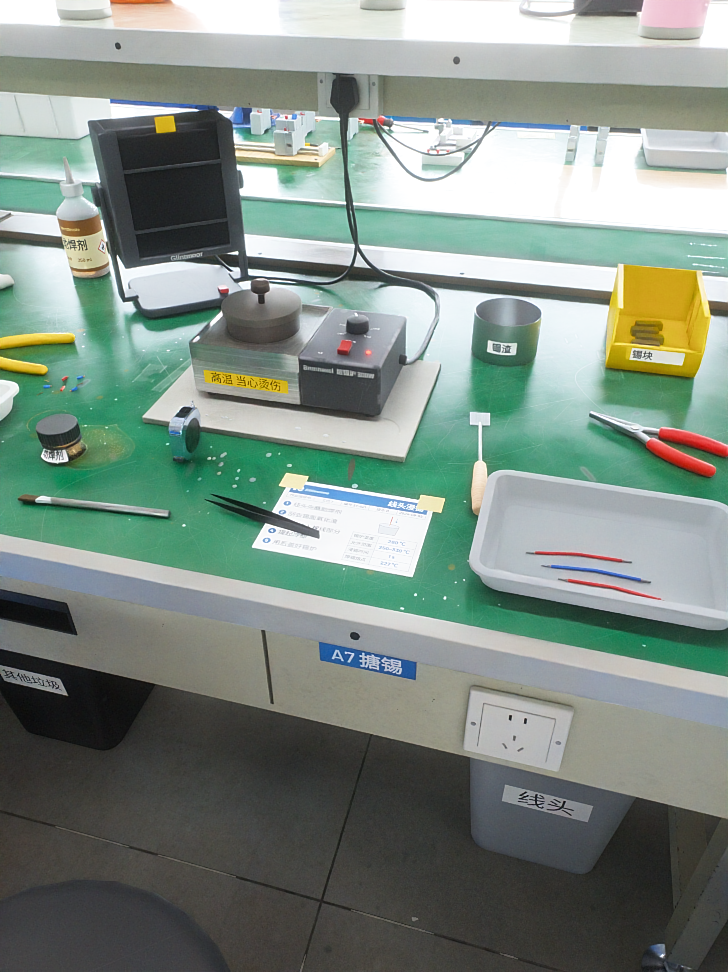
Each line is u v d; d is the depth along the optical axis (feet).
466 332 3.381
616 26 3.014
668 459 2.578
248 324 2.721
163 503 2.422
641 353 3.008
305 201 4.831
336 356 2.666
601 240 4.287
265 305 2.804
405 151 5.844
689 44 2.627
